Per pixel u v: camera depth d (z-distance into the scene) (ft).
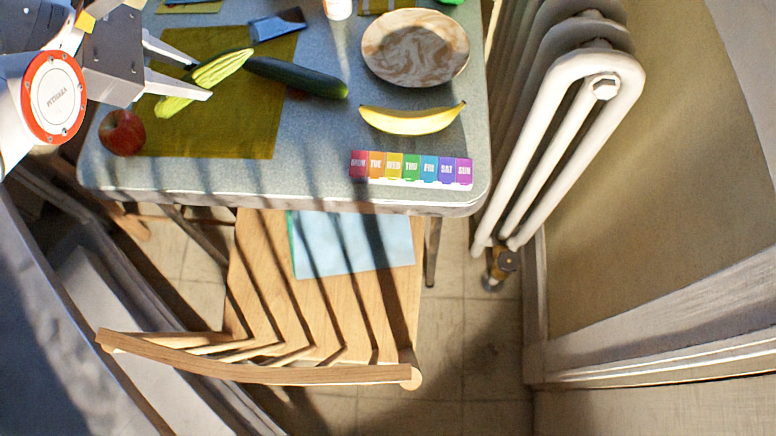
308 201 2.202
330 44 2.576
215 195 2.186
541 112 2.245
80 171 2.222
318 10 2.696
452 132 2.335
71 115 1.080
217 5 2.722
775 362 1.187
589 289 2.912
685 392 1.710
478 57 2.548
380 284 2.981
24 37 1.141
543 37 2.279
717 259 1.584
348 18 2.666
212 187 2.191
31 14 1.128
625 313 2.239
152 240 4.619
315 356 2.779
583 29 1.965
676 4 1.873
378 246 3.068
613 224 2.607
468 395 4.047
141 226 4.413
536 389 3.884
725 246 1.539
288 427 3.894
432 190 2.199
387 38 2.572
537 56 2.209
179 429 3.121
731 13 1.402
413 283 2.987
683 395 1.721
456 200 2.179
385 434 3.892
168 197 2.240
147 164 2.242
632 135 2.389
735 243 1.478
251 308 2.895
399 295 2.953
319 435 3.874
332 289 2.962
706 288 1.557
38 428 1.722
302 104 2.398
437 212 2.262
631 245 2.357
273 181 2.208
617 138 2.587
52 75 0.983
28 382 1.812
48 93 0.976
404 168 2.151
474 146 2.302
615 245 2.562
